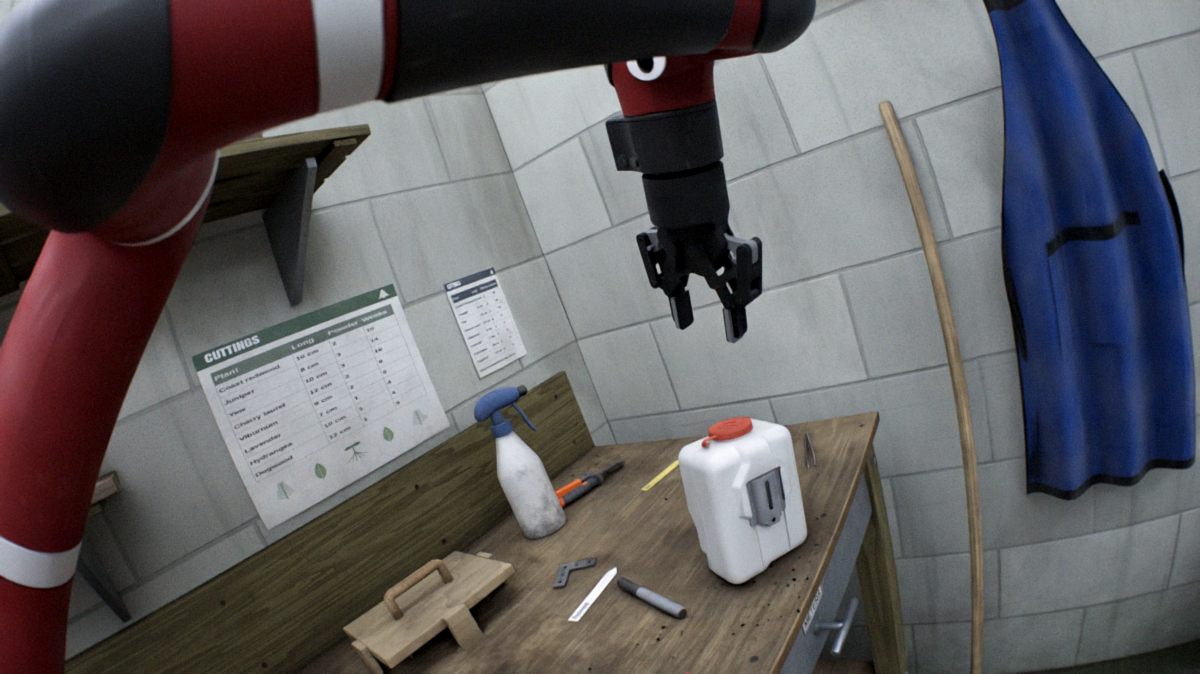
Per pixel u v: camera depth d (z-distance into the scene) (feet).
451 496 3.276
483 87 4.336
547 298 4.440
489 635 2.225
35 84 0.321
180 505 2.094
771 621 1.721
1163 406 1.965
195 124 0.494
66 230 0.494
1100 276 2.005
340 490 2.810
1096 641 2.542
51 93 0.338
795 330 3.486
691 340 3.965
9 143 0.329
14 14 0.296
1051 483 2.481
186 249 0.919
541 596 2.442
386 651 1.968
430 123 3.866
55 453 0.695
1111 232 1.874
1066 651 2.716
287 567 2.378
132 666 1.563
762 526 1.980
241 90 0.501
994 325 2.713
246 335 2.570
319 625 2.405
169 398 2.180
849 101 2.844
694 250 1.627
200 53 0.439
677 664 1.684
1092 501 2.496
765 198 3.336
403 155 3.629
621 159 1.626
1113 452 2.169
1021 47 2.011
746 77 3.147
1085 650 2.607
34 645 0.586
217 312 2.474
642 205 3.855
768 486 1.992
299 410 2.723
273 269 2.775
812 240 3.245
